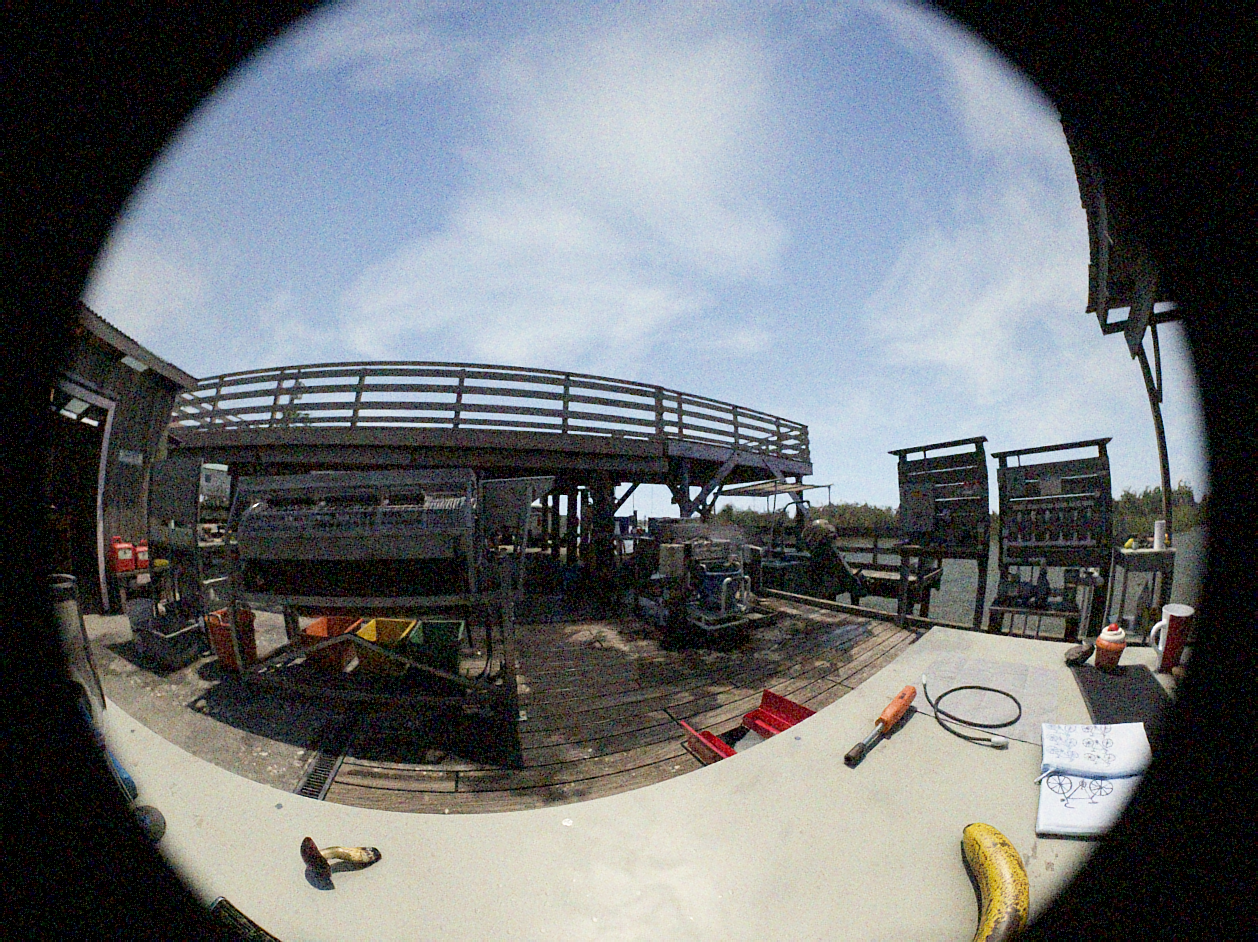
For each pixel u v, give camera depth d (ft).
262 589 4.077
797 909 0.292
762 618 10.484
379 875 0.301
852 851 0.412
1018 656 0.933
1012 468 5.000
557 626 10.929
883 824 0.458
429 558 5.050
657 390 19.145
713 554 10.875
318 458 12.350
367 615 5.990
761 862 0.474
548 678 6.942
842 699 1.236
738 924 0.293
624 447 17.880
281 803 0.336
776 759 0.917
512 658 5.173
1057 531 3.602
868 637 8.046
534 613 12.389
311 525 4.172
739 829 0.614
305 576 4.392
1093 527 2.480
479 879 0.405
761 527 31.084
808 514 25.783
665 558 10.399
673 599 12.202
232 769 1.256
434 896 0.308
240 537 3.398
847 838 0.465
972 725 0.667
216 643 3.045
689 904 0.376
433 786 2.949
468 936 0.224
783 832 0.565
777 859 0.471
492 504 6.063
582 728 5.000
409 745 3.673
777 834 0.563
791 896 0.337
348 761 2.787
